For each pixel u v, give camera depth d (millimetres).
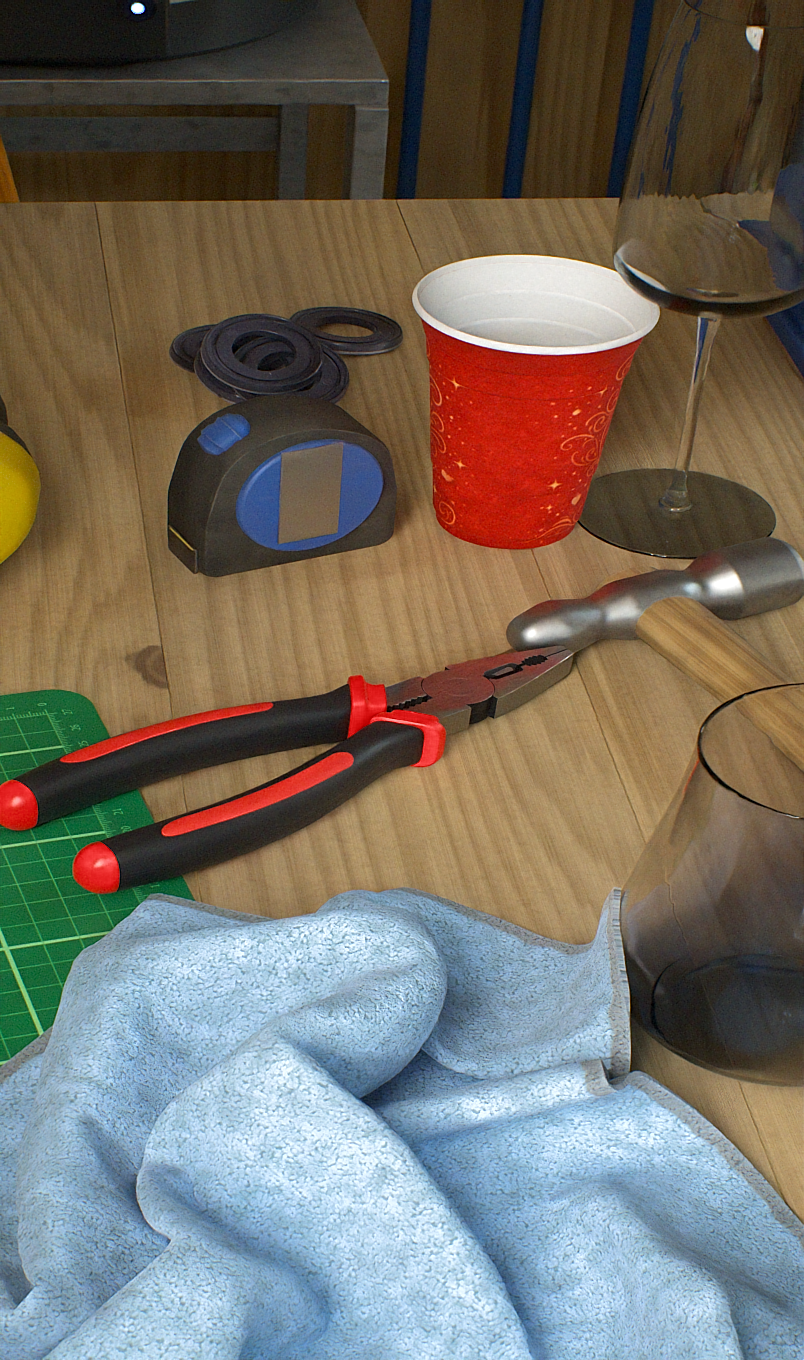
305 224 1178
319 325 1086
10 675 862
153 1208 613
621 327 917
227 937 690
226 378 1016
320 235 1168
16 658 870
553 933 762
